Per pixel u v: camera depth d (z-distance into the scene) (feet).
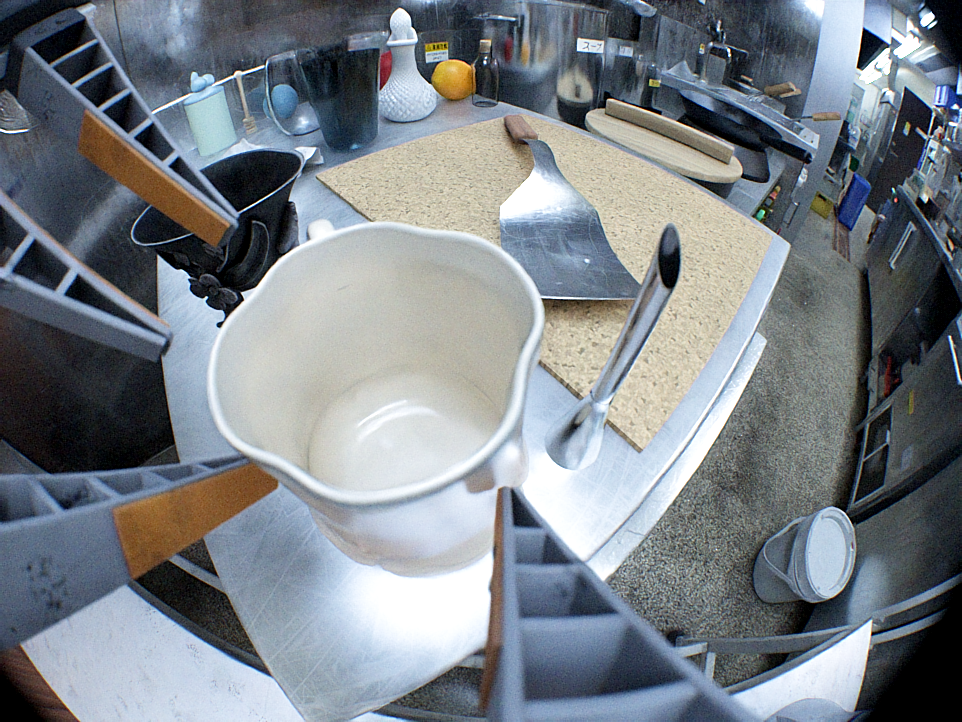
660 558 2.339
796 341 3.737
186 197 0.230
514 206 0.799
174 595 2.031
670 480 0.594
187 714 0.408
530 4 1.509
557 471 0.461
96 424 2.031
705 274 0.699
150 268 1.868
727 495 2.597
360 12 1.698
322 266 0.306
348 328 0.370
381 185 0.964
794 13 2.579
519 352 0.260
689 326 0.601
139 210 1.611
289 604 0.339
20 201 0.913
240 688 0.543
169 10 0.984
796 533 1.699
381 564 0.317
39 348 1.398
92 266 1.532
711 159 1.538
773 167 2.594
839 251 5.421
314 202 0.956
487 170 1.007
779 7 2.762
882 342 2.710
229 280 0.529
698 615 1.907
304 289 0.305
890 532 0.951
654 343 0.578
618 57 2.671
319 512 0.230
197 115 1.256
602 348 0.576
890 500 1.235
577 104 1.984
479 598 0.355
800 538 1.607
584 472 0.457
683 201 0.919
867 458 1.956
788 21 2.819
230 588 0.341
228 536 0.392
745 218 0.883
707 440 0.638
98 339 0.168
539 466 0.468
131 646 0.518
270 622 0.318
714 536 2.364
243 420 0.215
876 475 1.627
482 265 0.286
